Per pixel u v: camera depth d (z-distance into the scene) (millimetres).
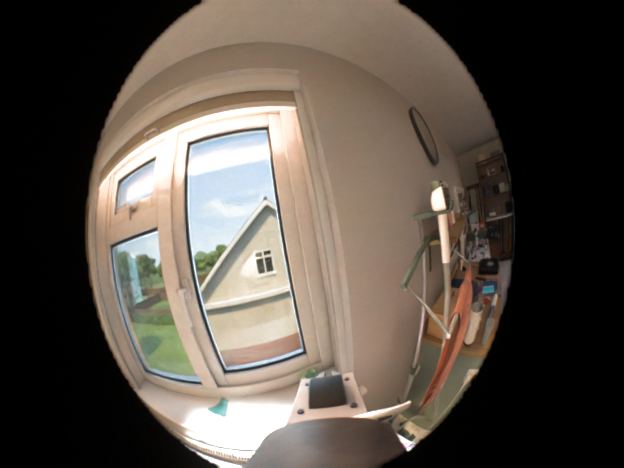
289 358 499
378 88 578
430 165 687
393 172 487
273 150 543
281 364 472
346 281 374
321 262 530
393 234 448
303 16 261
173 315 344
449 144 1338
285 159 555
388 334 414
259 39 352
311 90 404
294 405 77
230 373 407
